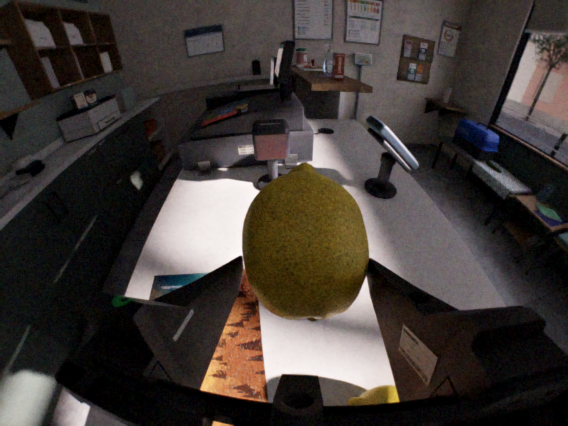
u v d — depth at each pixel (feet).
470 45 5.588
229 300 0.349
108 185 4.730
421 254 1.310
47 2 2.881
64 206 3.177
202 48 6.318
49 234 2.859
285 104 1.978
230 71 7.031
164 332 0.197
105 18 4.350
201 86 7.297
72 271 3.324
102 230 4.429
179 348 0.219
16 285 2.084
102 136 4.362
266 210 0.346
